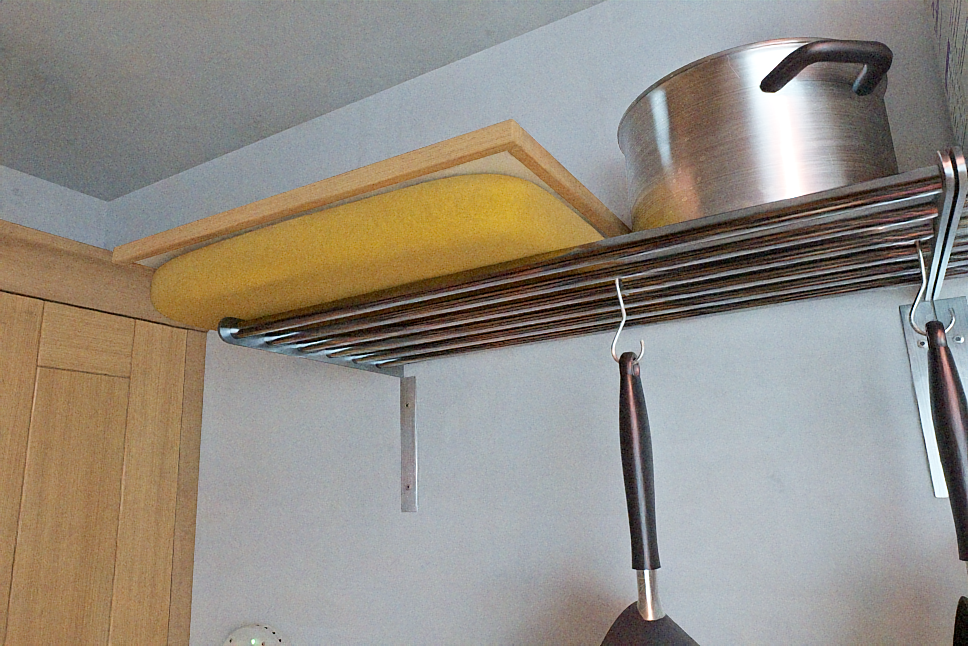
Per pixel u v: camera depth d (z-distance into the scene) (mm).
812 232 442
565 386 759
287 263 531
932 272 512
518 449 774
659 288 575
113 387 936
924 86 632
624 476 512
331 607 865
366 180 492
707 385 682
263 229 555
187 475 1018
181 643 968
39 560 823
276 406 981
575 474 734
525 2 823
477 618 761
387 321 612
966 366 573
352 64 927
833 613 592
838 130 459
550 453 753
